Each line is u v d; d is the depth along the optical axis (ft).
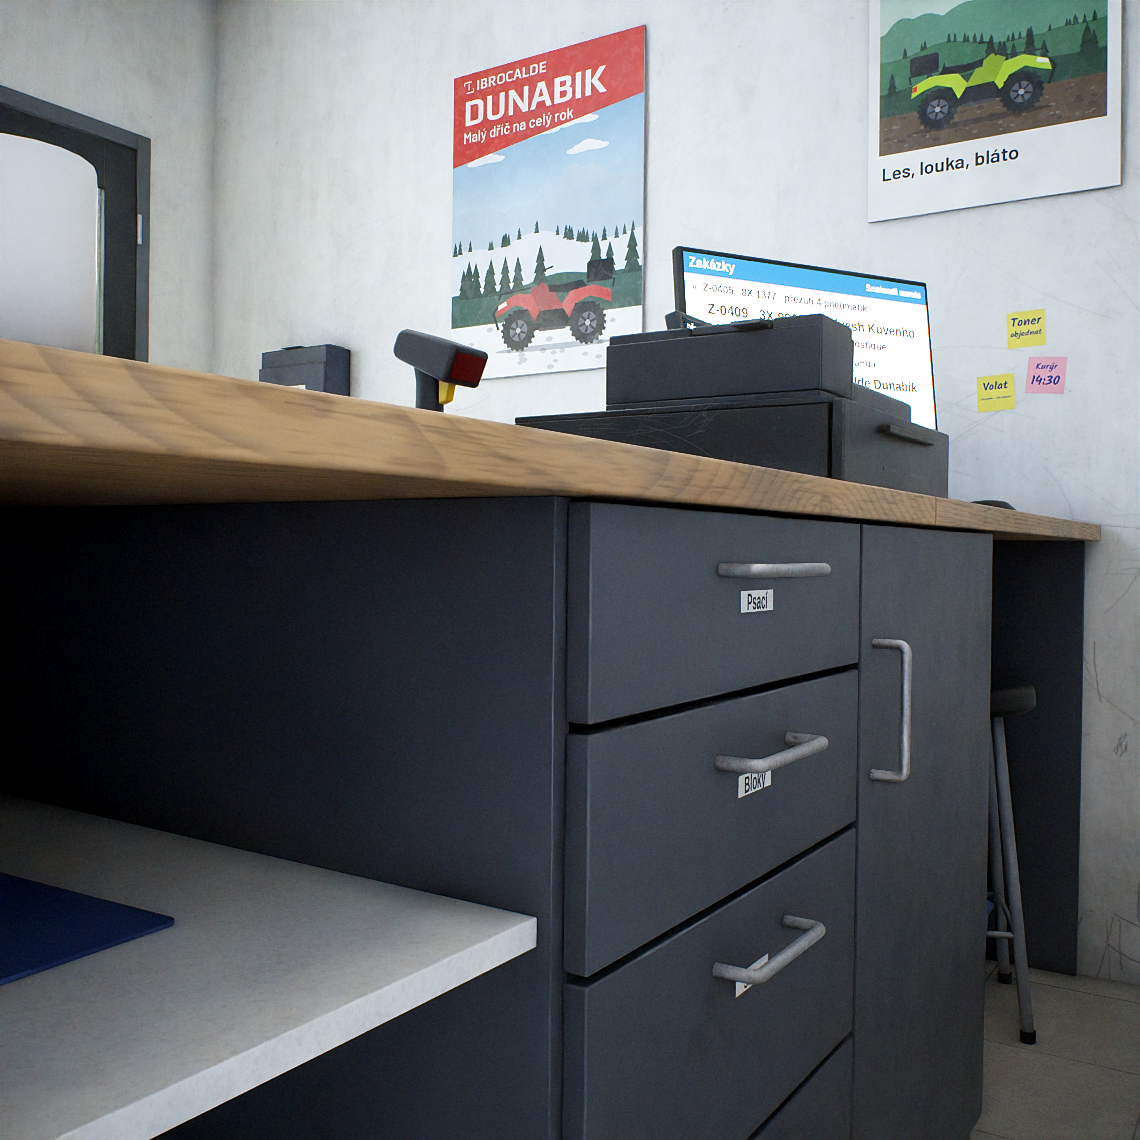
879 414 4.077
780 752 2.678
